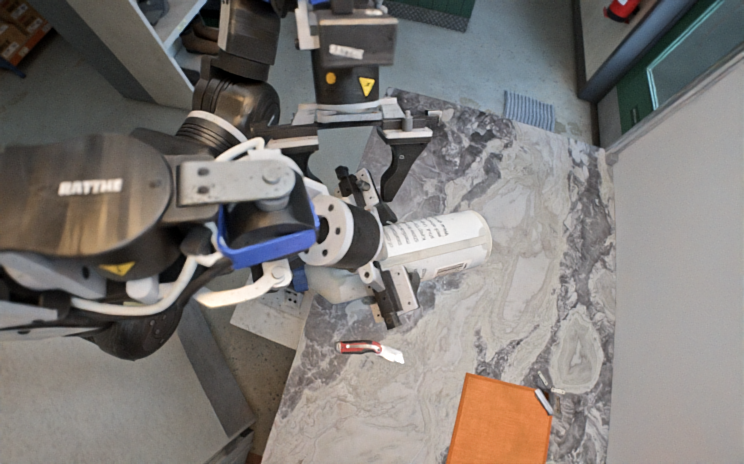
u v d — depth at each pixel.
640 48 1.498
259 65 0.330
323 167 1.691
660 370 0.514
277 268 0.183
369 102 0.213
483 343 0.647
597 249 0.726
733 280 0.426
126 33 1.274
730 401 0.385
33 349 0.545
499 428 0.587
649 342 0.556
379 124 0.242
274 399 1.304
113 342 0.246
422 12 2.066
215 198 0.122
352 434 0.582
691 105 0.576
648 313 0.578
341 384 0.614
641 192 0.679
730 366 0.399
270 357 1.363
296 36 2.062
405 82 1.924
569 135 1.833
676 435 0.447
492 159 0.802
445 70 1.977
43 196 0.096
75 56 1.996
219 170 0.128
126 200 0.107
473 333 0.654
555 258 0.715
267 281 0.180
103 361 0.697
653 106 1.393
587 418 0.596
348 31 0.128
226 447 1.001
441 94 1.899
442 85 1.927
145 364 0.837
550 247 0.724
